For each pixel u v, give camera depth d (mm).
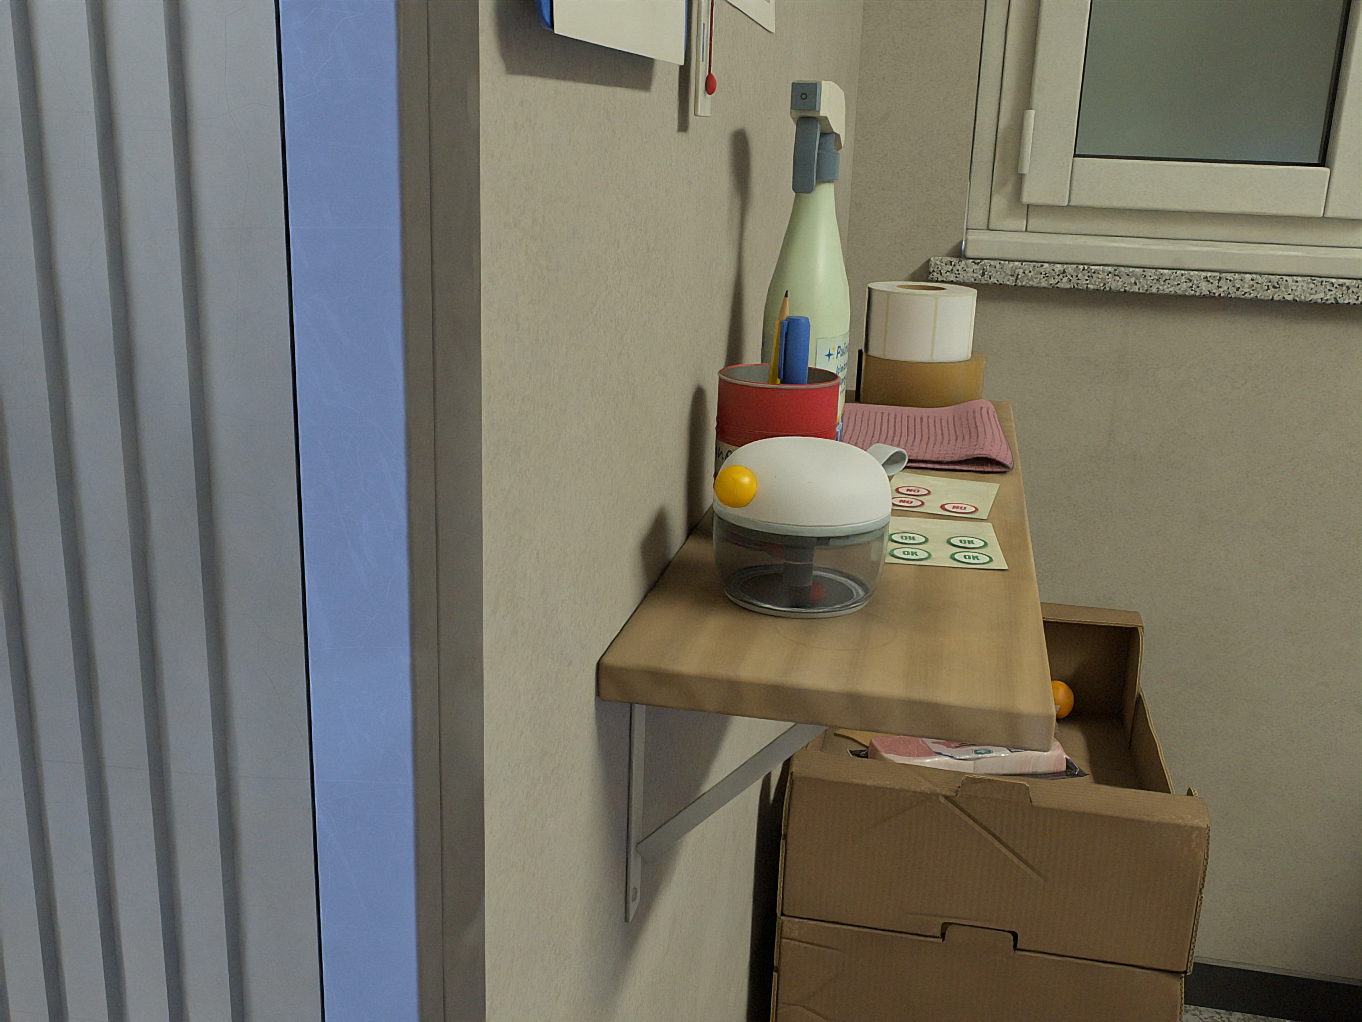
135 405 394
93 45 363
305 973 430
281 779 412
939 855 1308
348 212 360
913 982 1350
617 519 650
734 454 709
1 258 384
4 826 439
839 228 1659
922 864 1314
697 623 682
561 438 543
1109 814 1261
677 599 715
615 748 690
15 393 395
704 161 782
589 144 544
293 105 355
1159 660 1849
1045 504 1824
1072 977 1313
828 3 1327
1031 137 1769
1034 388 1787
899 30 1703
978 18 1681
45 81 367
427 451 387
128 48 360
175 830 431
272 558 392
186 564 399
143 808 425
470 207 404
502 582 485
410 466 377
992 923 1315
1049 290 1750
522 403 489
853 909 1342
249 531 391
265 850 420
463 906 456
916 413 1150
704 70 699
